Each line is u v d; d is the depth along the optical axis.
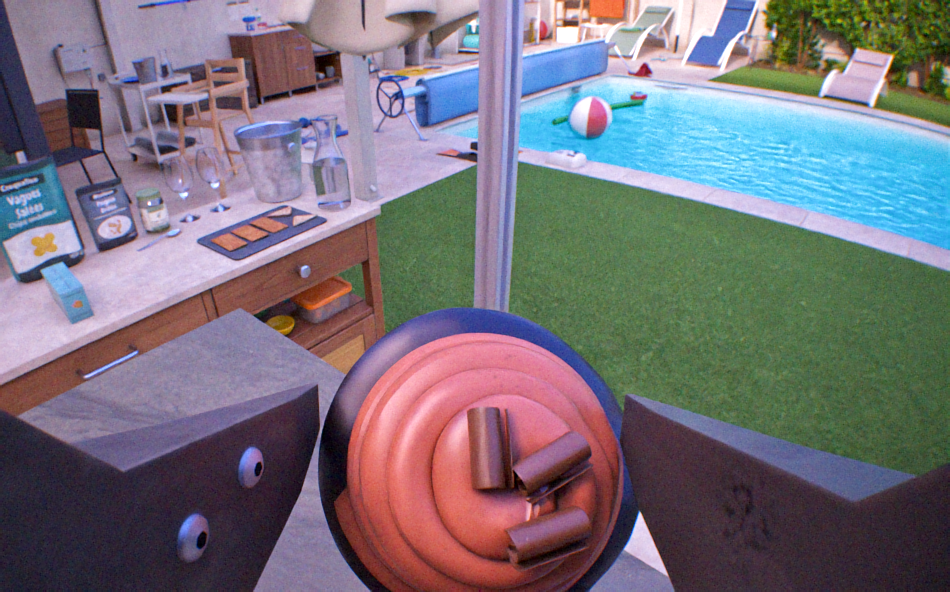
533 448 0.086
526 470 0.082
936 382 1.906
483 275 0.409
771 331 2.285
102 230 1.403
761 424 1.841
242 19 6.563
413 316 2.550
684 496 0.078
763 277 2.648
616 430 0.109
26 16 5.173
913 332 2.179
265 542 0.087
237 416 0.081
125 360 1.154
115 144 5.856
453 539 0.086
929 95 6.587
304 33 2.510
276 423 0.089
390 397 0.097
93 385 0.758
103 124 6.154
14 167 1.233
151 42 6.182
